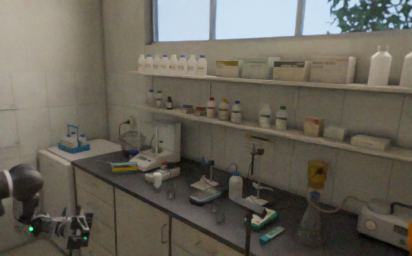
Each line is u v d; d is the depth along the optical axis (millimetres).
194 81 2202
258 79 1663
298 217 1509
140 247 1814
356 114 1499
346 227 1432
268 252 1221
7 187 1056
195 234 1462
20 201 1143
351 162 1549
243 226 1407
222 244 1348
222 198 1689
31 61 2509
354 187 1557
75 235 1040
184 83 2275
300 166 1739
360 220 1346
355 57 1465
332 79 1403
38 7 2487
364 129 1485
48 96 2649
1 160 2473
